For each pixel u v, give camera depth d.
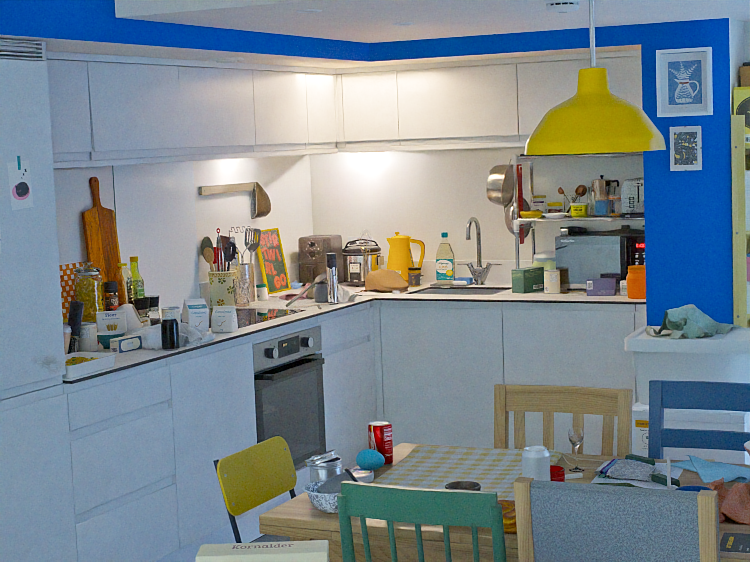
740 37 6.077
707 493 2.850
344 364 6.507
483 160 7.156
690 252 6.033
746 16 5.826
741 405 3.878
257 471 3.951
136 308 5.833
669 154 6.027
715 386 3.906
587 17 5.565
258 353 5.799
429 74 6.838
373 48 6.562
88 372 4.780
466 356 6.596
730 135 5.909
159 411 5.163
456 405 6.644
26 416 4.486
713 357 5.647
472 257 7.238
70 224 5.733
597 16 5.534
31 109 4.495
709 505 2.837
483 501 3.083
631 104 3.367
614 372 6.298
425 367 6.692
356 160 7.460
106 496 4.871
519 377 6.494
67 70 5.125
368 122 7.004
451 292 7.115
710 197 5.972
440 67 6.811
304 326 6.156
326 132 6.960
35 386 4.549
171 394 5.229
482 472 3.767
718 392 3.905
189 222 6.512
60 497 4.644
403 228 7.386
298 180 7.466
